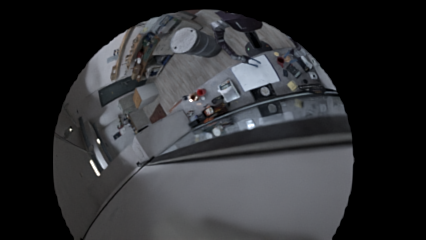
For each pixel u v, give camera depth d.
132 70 1.624
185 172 0.284
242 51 0.959
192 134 1.947
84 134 1.345
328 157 0.055
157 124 1.333
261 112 0.972
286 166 0.110
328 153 0.057
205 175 0.216
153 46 0.879
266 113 0.938
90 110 1.427
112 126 3.582
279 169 0.116
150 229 0.143
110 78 1.160
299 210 0.056
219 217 0.112
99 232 0.206
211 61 1.459
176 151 0.509
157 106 3.557
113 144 3.691
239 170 0.169
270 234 0.059
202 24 0.570
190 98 1.274
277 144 0.139
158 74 2.332
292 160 0.109
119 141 3.935
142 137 1.185
